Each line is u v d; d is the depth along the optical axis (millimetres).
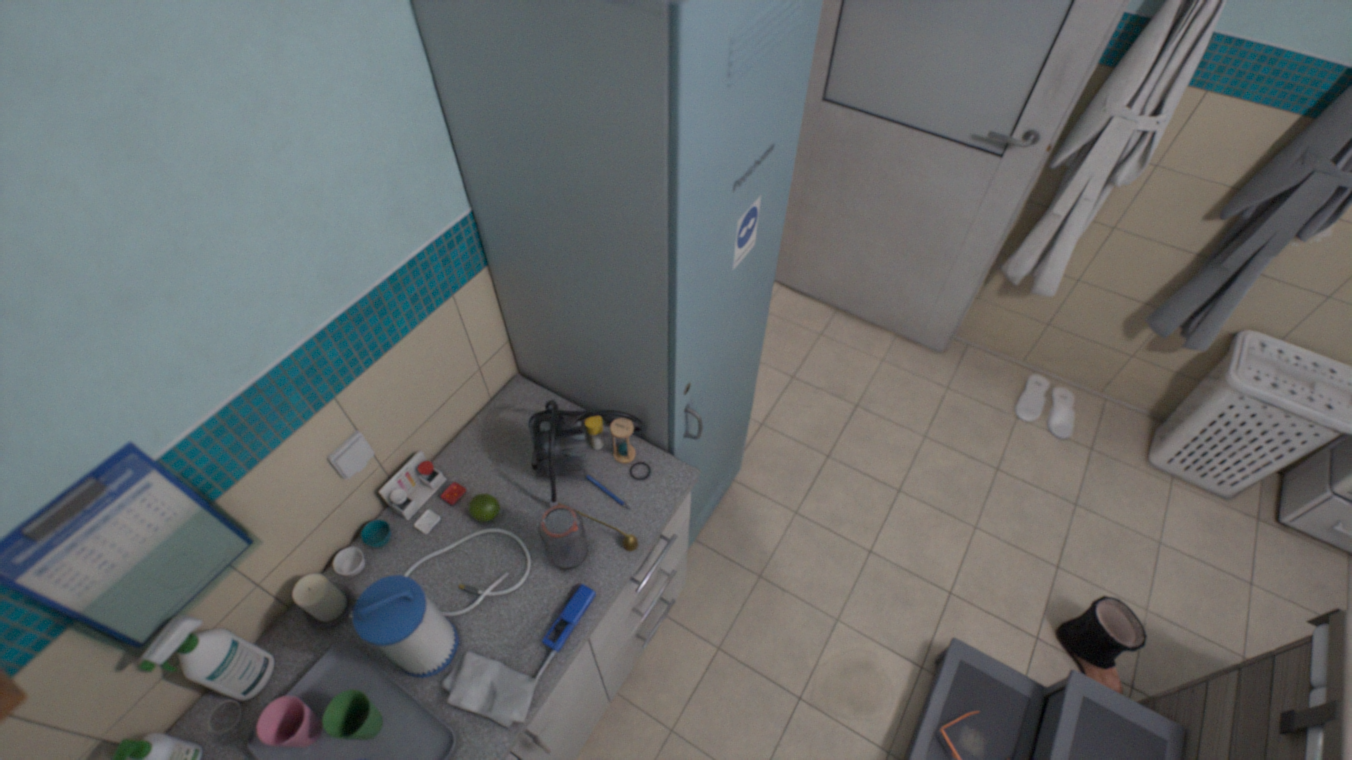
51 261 770
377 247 1178
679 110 893
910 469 2587
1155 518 2452
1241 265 2065
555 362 1609
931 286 2724
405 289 1281
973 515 2465
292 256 1039
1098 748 1670
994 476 2567
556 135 1051
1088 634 2014
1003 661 2148
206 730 1238
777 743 2012
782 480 2562
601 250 1199
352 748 1215
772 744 2009
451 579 1414
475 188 1276
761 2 958
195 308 942
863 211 2664
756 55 1022
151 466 981
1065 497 2508
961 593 2286
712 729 2036
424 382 1452
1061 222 2272
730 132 1066
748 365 1867
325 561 1426
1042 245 2322
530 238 1294
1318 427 2095
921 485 2544
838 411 2757
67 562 931
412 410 1458
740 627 2223
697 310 1303
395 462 1486
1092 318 2582
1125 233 2294
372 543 1460
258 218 964
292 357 1123
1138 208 2216
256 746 1209
